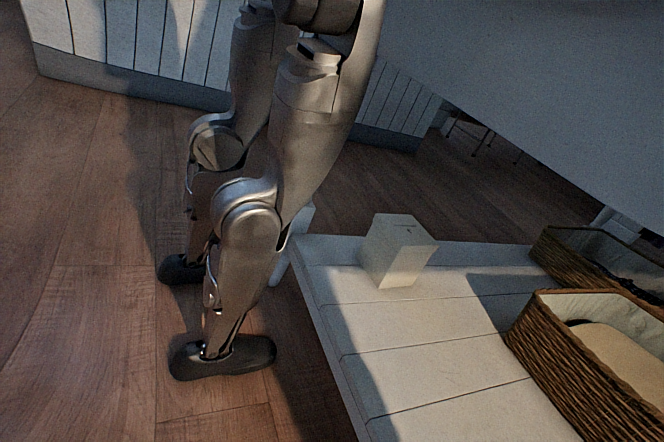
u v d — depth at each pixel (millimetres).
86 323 671
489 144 3331
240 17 604
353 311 677
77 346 635
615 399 585
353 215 1375
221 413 627
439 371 632
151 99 1566
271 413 659
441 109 3054
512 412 614
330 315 648
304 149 449
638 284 1238
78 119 1232
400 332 677
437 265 923
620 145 273
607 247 1315
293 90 406
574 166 299
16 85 1272
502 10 373
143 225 934
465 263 983
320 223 1245
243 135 660
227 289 541
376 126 2083
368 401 534
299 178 477
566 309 811
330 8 354
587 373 614
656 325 824
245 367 697
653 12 273
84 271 759
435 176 2101
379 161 1972
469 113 401
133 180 1070
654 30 270
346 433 678
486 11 390
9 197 859
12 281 698
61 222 844
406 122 2145
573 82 306
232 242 492
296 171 468
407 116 2124
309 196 510
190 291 818
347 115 442
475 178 2354
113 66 1442
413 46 493
